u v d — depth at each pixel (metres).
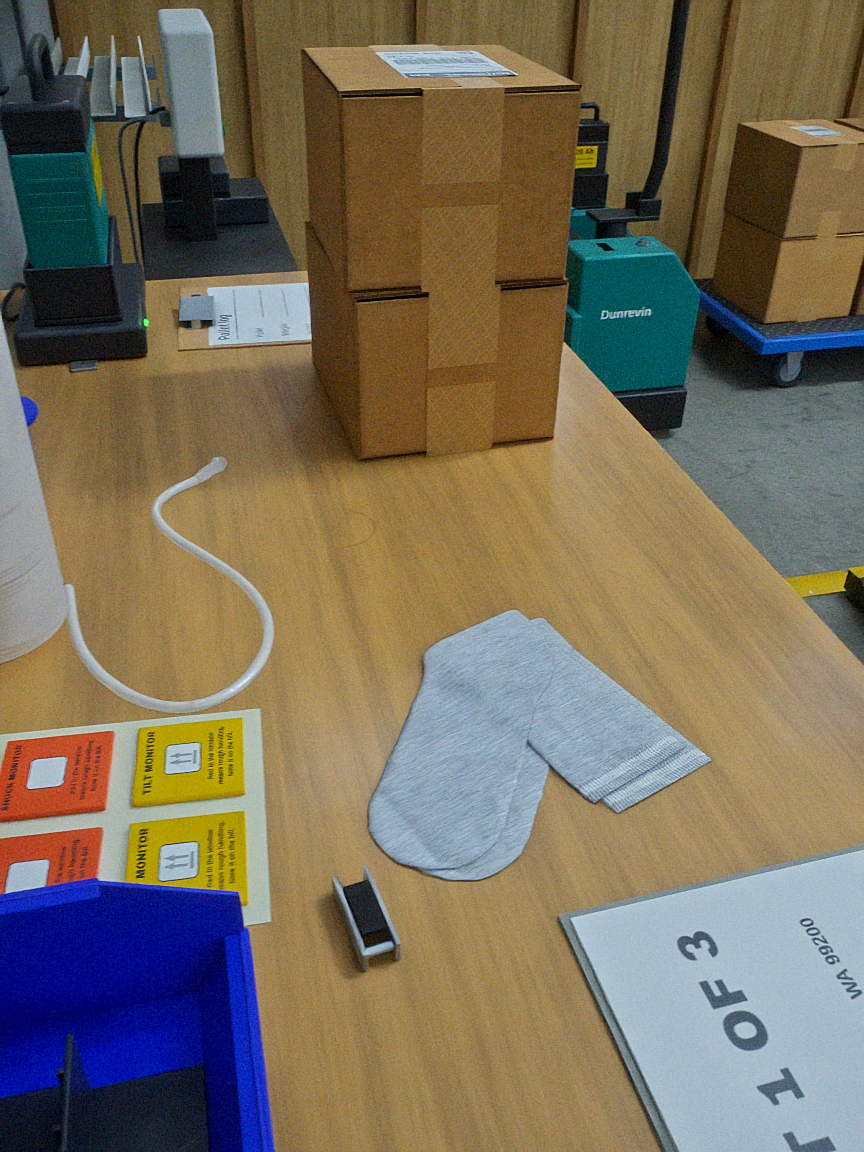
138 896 0.478
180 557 0.872
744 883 0.588
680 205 4.007
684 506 0.952
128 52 3.275
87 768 0.657
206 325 1.311
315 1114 0.482
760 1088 0.488
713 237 4.117
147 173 3.490
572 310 2.750
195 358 1.229
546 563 0.870
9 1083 0.488
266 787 0.653
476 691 0.721
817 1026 0.515
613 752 0.677
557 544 0.895
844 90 3.899
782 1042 0.508
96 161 1.222
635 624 0.801
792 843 0.620
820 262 3.207
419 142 0.857
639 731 0.694
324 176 0.959
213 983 0.517
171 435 1.060
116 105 2.024
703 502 0.959
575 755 0.674
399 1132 0.475
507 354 0.988
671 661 0.763
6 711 0.710
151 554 0.875
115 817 0.630
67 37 3.181
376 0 3.357
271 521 0.922
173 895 0.483
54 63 2.280
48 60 1.192
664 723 0.704
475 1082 0.495
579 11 3.486
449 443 1.026
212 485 0.975
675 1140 0.468
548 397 1.028
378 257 0.905
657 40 3.636
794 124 3.249
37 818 0.629
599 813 0.638
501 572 0.858
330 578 0.848
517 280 0.951
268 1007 0.527
